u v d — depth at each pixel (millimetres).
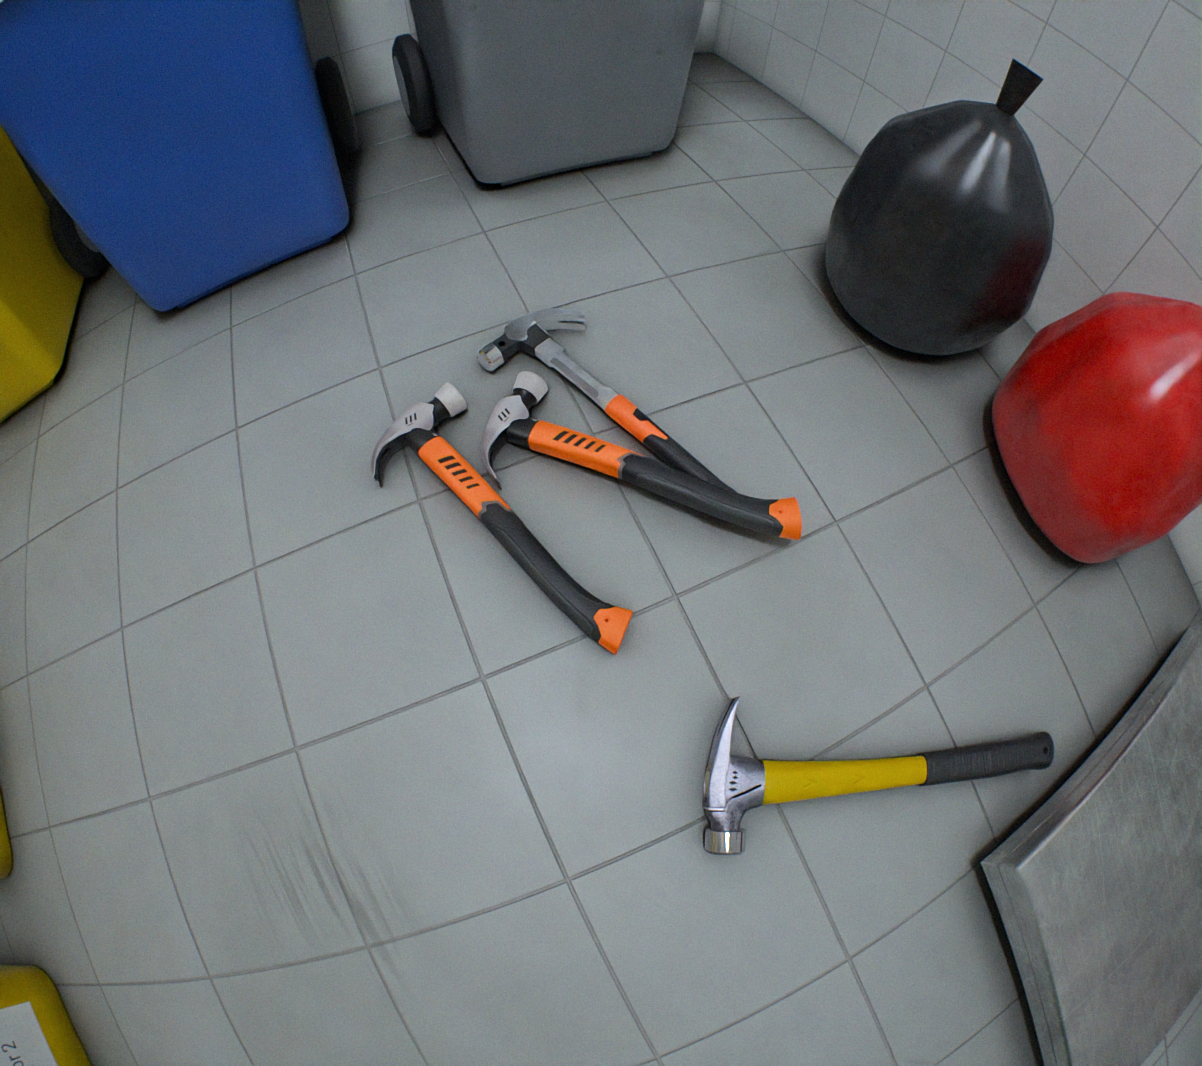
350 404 613
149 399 622
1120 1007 262
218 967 367
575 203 766
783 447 598
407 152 839
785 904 417
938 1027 350
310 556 539
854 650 510
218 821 429
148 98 375
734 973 392
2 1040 179
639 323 665
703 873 430
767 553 549
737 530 558
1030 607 528
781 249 737
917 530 562
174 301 656
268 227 638
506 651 507
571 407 612
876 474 588
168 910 384
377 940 397
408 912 410
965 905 404
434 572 535
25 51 214
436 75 688
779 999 380
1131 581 540
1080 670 496
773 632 517
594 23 546
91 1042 286
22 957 312
